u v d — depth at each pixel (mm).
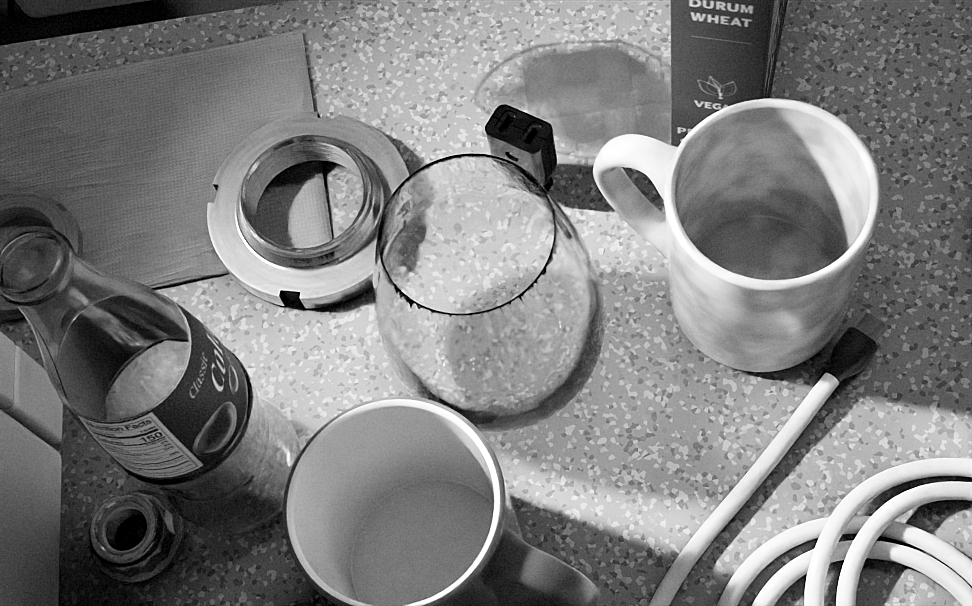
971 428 574
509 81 659
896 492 567
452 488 582
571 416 595
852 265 511
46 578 564
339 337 620
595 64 657
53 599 568
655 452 585
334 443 512
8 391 552
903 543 560
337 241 613
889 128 628
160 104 674
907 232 609
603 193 580
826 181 561
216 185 639
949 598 550
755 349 563
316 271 619
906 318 594
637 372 599
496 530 482
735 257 606
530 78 658
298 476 498
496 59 665
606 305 612
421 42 673
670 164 527
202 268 639
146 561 578
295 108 664
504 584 491
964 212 609
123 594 588
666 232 546
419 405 502
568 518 579
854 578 544
